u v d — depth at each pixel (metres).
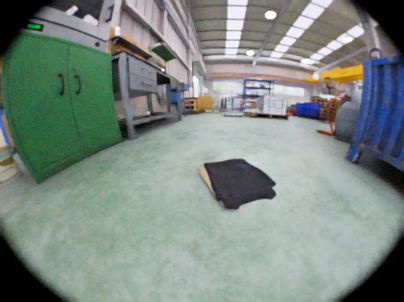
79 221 0.149
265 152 0.531
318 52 4.912
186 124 1.474
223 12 3.479
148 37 1.600
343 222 0.116
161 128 1.258
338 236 0.094
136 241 0.144
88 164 0.420
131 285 0.063
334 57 4.536
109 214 0.192
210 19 4.137
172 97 2.793
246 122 1.604
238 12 3.348
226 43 6.709
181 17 2.637
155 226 0.183
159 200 0.257
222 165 0.396
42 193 0.179
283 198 0.238
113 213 0.198
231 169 0.373
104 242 0.124
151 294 0.056
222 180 0.315
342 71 4.294
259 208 0.221
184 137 0.839
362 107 0.249
